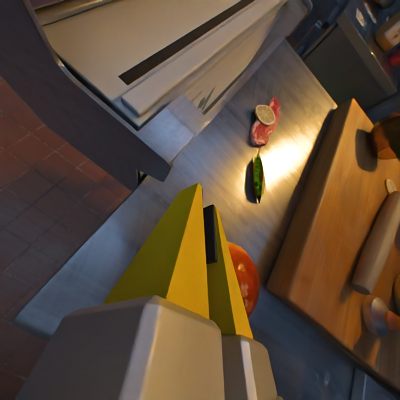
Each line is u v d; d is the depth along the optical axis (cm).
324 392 23.9
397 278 30.3
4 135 84.2
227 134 25.9
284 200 28.4
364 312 24.3
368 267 24.0
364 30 82.3
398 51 86.3
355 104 38.8
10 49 9.3
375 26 92.8
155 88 10.5
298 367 22.9
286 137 32.1
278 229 26.5
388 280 29.5
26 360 72.5
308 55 94.3
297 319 24.5
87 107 9.6
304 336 24.4
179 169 21.3
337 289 23.3
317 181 29.2
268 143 29.6
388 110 84.2
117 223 17.2
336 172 29.3
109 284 15.9
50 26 9.2
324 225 24.9
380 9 106.6
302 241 23.2
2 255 75.7
